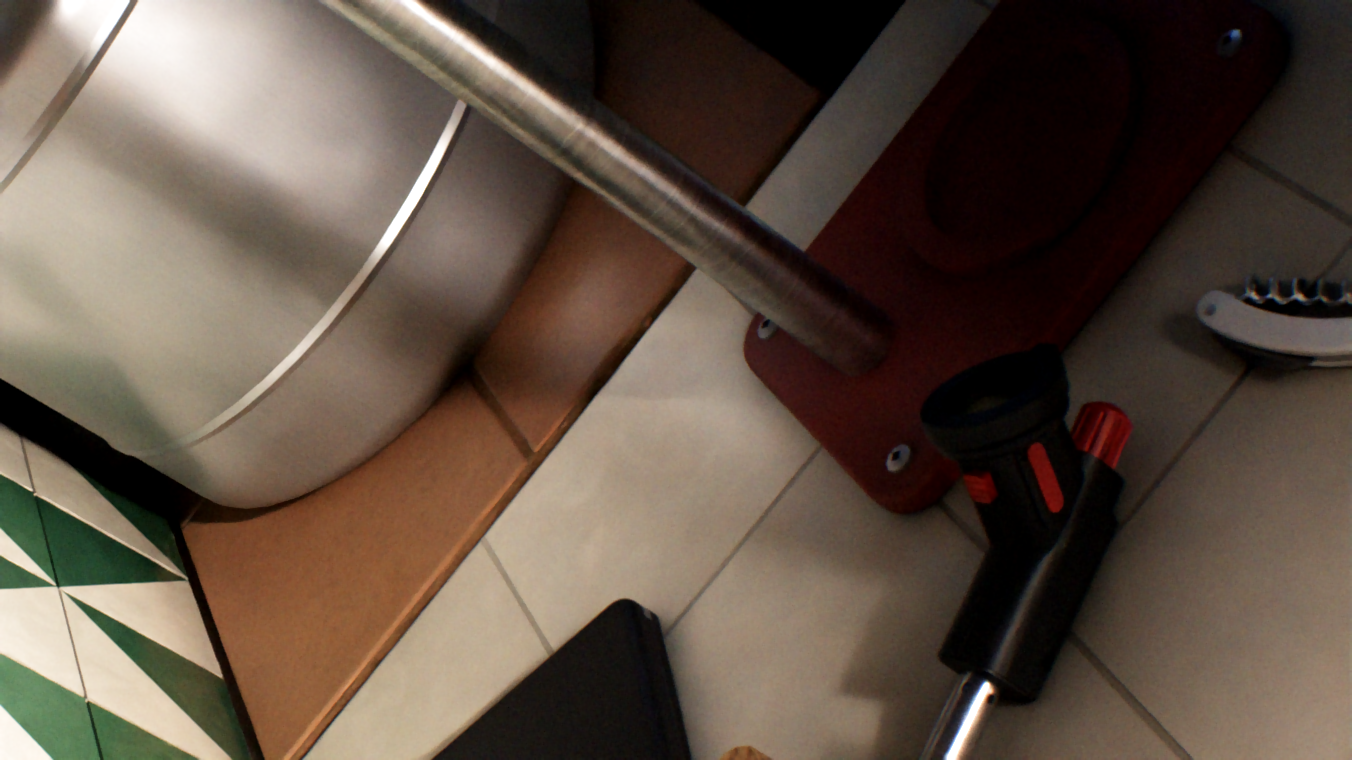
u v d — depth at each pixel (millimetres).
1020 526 672
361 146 1029
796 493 832
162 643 1130
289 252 1037
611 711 832
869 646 758
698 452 897
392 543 1067
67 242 1030
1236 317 668
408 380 1075
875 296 828
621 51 1113
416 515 1061
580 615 911
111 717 1016
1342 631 592
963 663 676
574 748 840
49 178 1009
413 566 1041
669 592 869
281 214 1029
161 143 1006
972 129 825
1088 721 658
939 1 903
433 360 1071
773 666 795
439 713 962
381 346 1064
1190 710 626
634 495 920
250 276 1040
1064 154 773
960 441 663
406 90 1034
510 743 876
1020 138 798
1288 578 617
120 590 1155
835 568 793
